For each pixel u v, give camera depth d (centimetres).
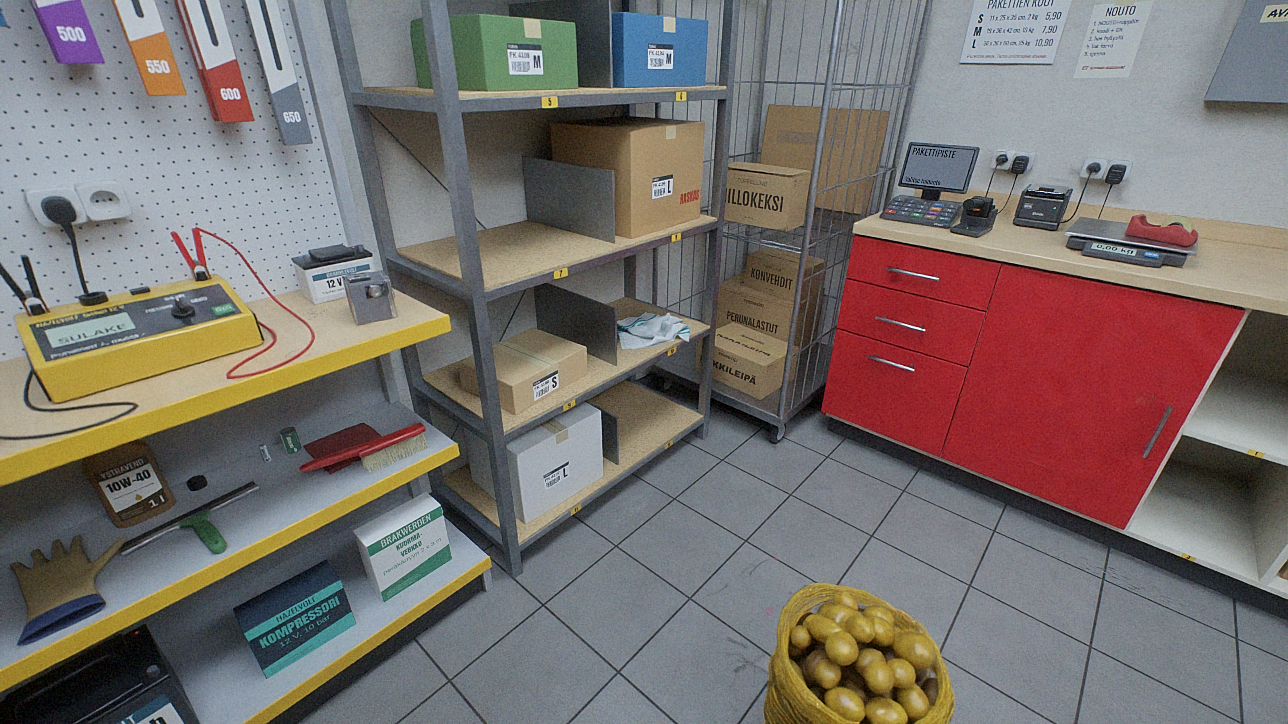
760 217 211.8
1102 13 177.7
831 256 267.0
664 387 261.2
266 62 110.1
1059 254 161.6
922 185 200.7
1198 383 147.2
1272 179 166.2
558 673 141.7
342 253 127.8
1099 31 179.6
